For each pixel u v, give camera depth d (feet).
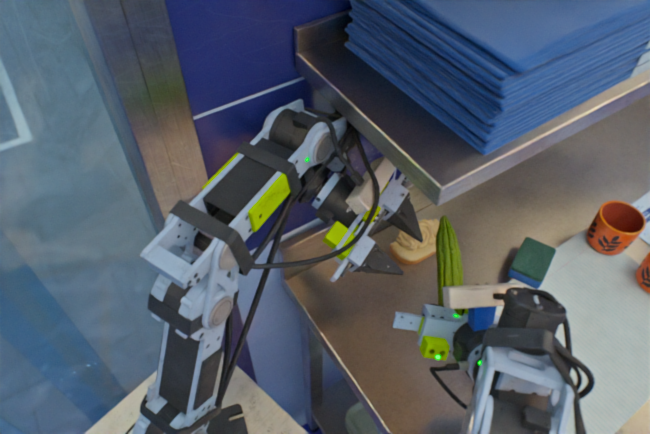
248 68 2.157
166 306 1.848
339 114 2.412
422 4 1.822
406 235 3.325
